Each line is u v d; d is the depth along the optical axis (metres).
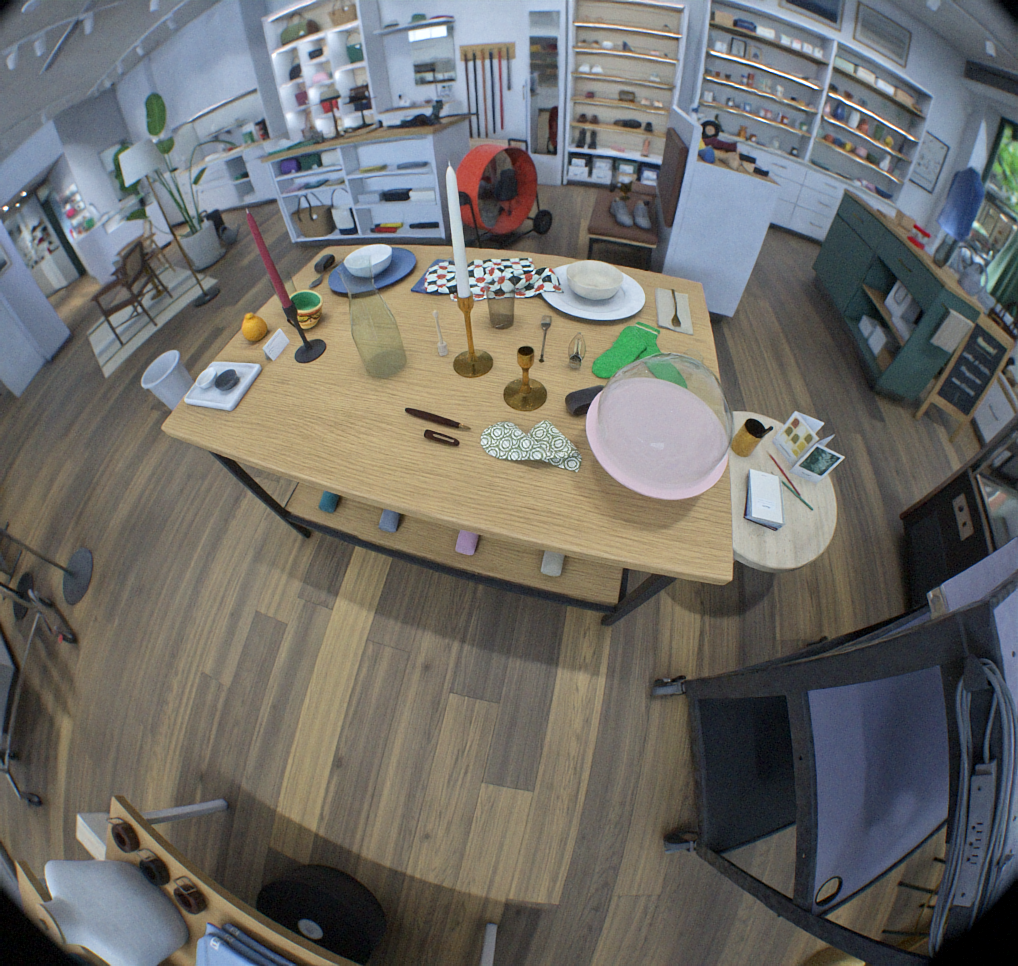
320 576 1.274
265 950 0.217
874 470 1.420
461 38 2.556
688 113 2.715
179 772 0.775
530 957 0.483
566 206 3.111
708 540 0.539
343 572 1.284
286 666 1.078
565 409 0.696
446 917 0.590
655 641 1.114
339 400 0.731
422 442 0.664
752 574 1.211
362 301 0.938
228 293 2.580
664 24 1.983
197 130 3.550
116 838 0.278
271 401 0.742
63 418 1.910
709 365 0.760
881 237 1.486
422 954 0.482
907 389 1.559
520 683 1.065
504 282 0.893
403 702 1.030
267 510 1.432
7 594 0.709
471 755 0.935
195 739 0.870
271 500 1.118
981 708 0.122
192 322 2.388
